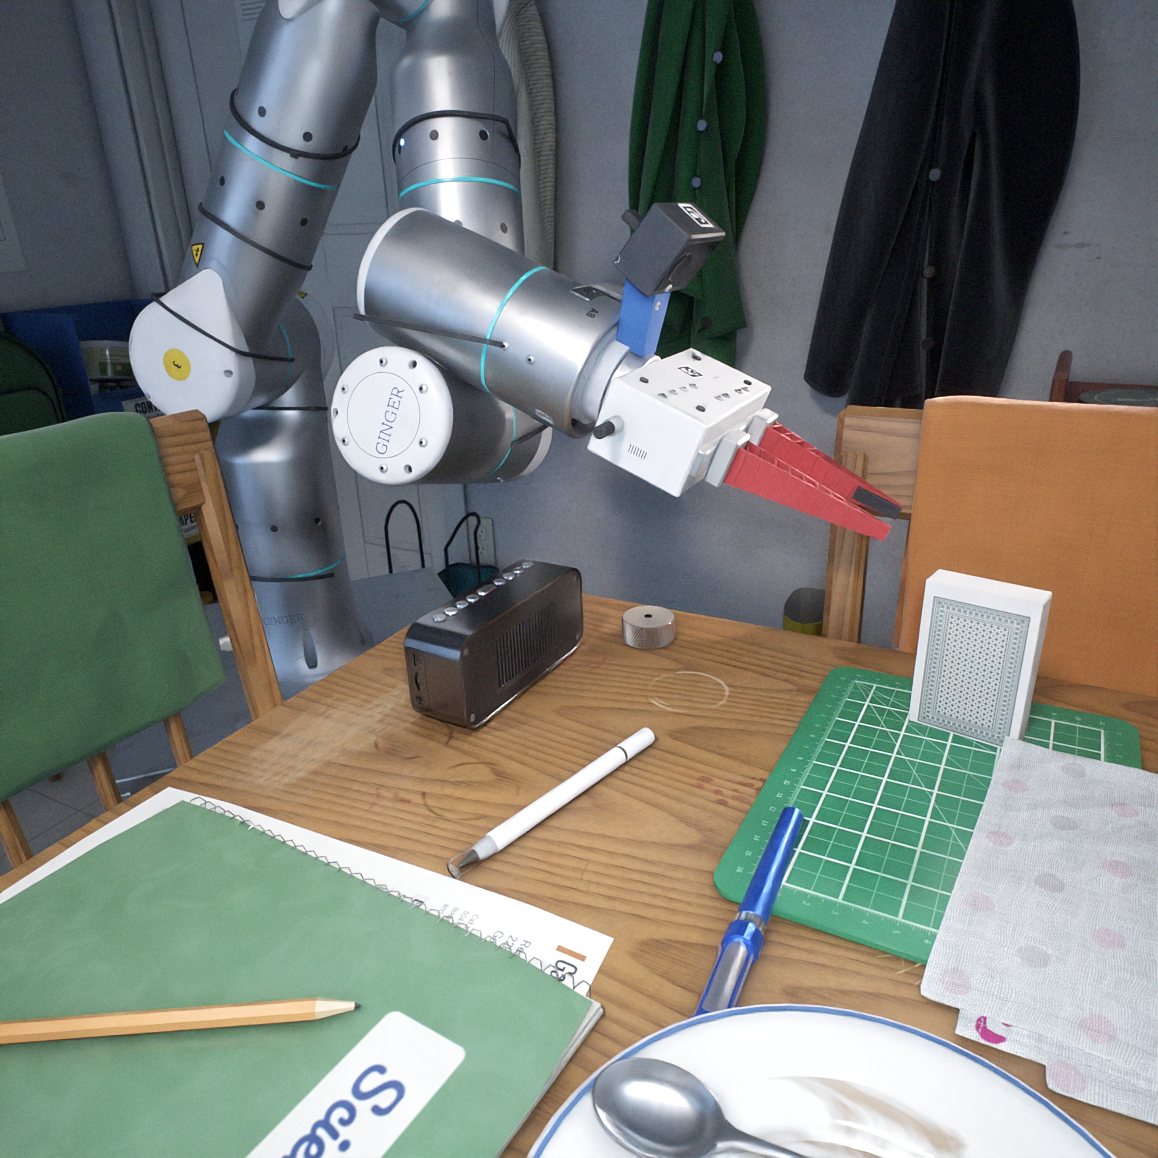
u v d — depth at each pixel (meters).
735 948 0.355
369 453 0.647
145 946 0.375
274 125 0.741
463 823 0.458
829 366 1.420
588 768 0.481
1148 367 1.326
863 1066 0.301
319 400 0.973
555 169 1.654
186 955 0.370
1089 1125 0.298
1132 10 1.192
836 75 1.383
